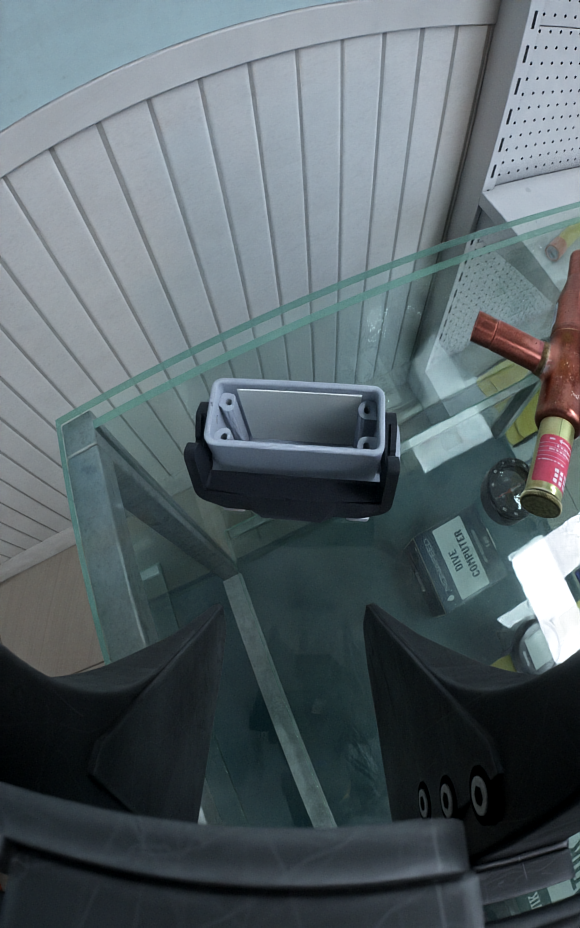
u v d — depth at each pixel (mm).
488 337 239
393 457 177
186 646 95
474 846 52
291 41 396
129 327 680
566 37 418
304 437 238
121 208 502
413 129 571
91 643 1136
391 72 476
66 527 1137
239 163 522
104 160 437
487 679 65
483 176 626
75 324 619
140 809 62
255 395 203
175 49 358
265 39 384
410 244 802
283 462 198
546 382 225
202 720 107
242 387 200
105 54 335
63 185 435
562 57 449
